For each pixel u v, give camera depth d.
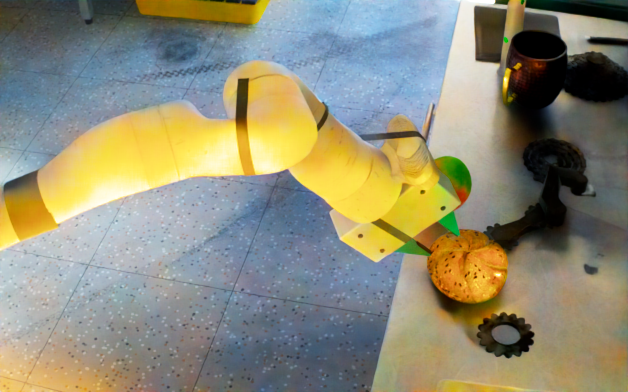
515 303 1.086
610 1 1.585
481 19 1.546
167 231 2.452
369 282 2.300
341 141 0.854
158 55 3.096
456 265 1.069
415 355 1.032
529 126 1.342
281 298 2.266
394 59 3.042
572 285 1.104
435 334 1.054
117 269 2.349
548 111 1.369
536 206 1.200
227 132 0.773
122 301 2.265
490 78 1.436
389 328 1.063
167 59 3.075
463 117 1.361
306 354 2.133
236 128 0.771
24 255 2.391
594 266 1.127
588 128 1.337
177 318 2.222
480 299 1.063
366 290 2.280
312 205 2.517
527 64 1.299
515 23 1.372
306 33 3.174
